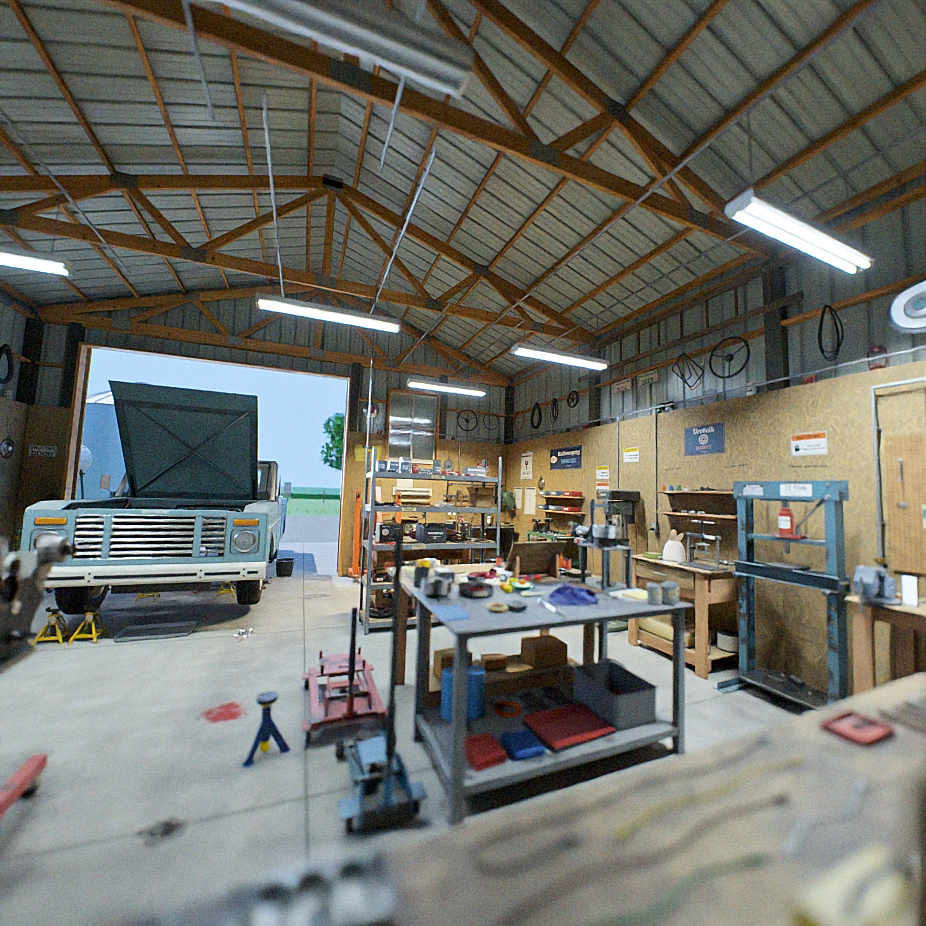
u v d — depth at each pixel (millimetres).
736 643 3380
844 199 3024
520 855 665
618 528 2696
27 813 1655
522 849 677
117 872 1427
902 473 2570
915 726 1051
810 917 452
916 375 2546
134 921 512
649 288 4607
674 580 3522
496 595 2394
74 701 2543
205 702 2621
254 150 3914
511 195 4028
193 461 4900
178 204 4330
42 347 5340
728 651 3385
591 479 5482
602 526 2858
